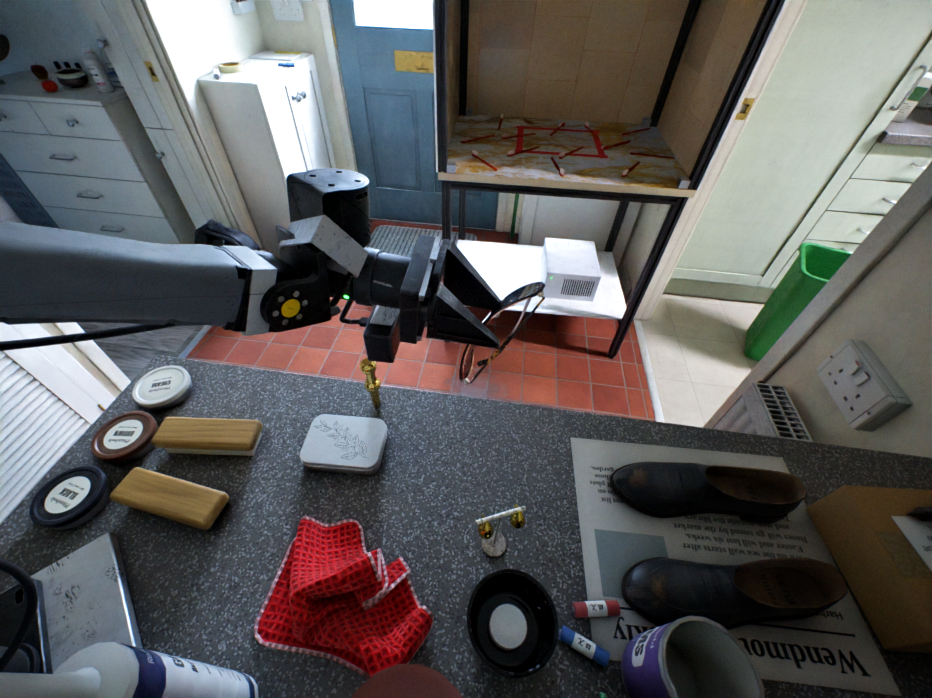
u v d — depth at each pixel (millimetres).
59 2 1897
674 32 1508
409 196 2638
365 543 481
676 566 441
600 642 417
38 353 1213
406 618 422
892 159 1597
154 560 465
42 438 1260
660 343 2007
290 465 549
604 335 2041
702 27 1381
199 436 537
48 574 439
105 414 600
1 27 2014
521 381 1825
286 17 2007
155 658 260
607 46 1562
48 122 1925
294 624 392
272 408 612
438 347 1963
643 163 1447
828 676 402
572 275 1772
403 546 480
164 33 1526
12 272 217
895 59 1391
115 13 1641
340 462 527
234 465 547
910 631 393
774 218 1838
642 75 1615
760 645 418
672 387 1815
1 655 353
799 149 1627
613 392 1790
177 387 609
